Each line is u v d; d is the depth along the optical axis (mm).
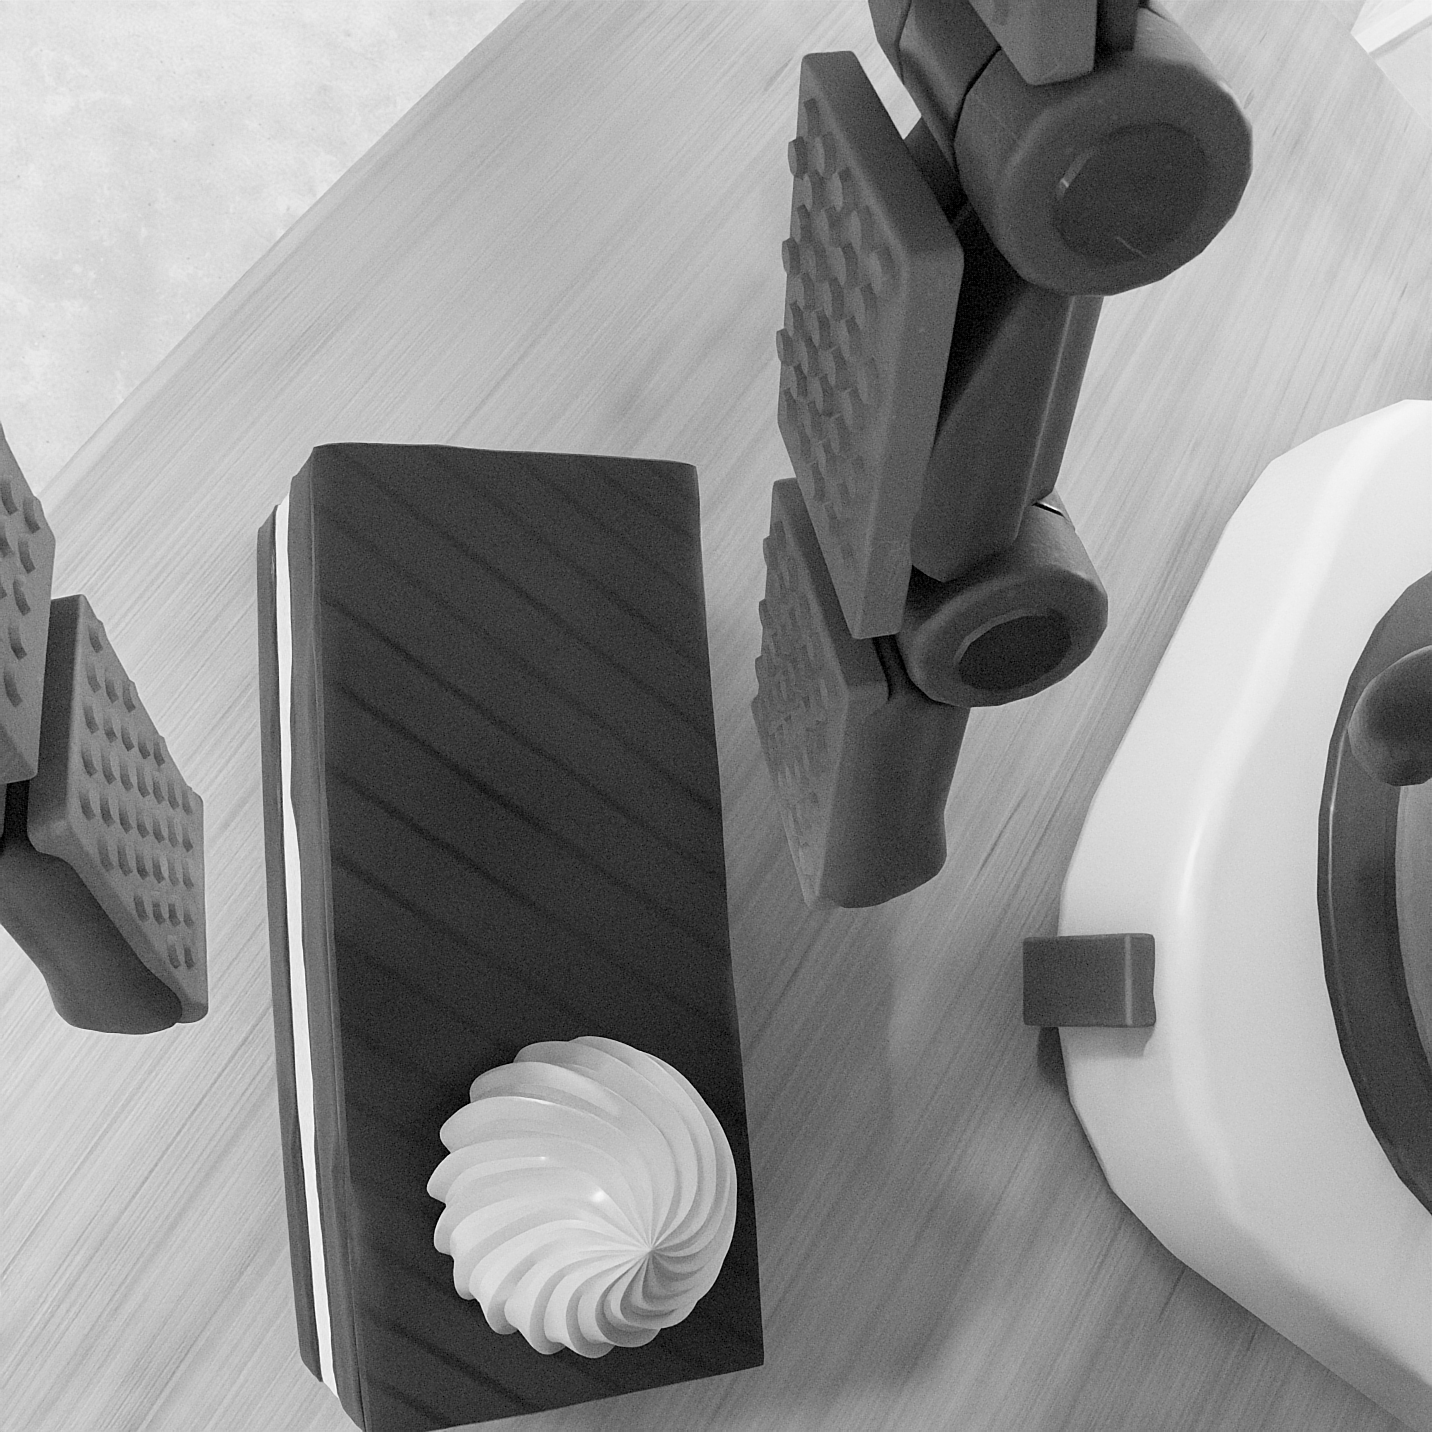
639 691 193
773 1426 228
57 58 1099
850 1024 246
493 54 247
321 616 176
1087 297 95
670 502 200
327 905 172
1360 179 352
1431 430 282
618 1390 176
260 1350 196
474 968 178
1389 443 276
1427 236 362
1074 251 82
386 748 177
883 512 98
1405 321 350
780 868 245
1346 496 268
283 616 196
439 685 182
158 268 1113
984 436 95
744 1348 185
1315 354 330
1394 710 196
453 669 183
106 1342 187
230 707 210
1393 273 351
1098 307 98
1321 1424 280
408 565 182
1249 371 318
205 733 208
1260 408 318
